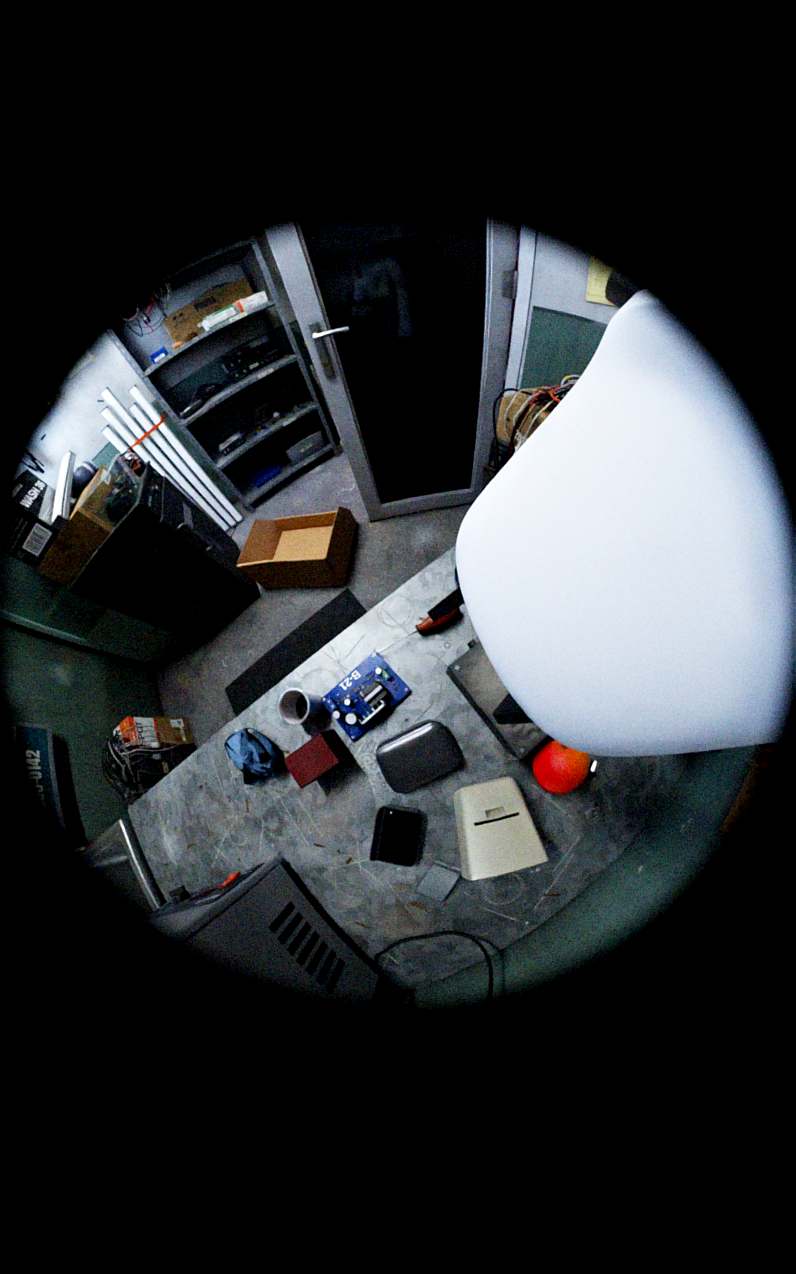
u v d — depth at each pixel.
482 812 0.215
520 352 0.619
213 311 0.712
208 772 0.339
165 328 0.618
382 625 0.400
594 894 0.173
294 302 0.438
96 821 0.466
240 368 1.082
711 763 0.183
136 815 0.306
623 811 0.228
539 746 0.295
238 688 1.276
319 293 0.431
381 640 0.391
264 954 0.116
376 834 0.262
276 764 0.315
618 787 0.245
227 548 1.384
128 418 0.832
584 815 0.242
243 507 1.920
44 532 0.399
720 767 0.163
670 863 0.128
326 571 1.262
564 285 0.319
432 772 0.284
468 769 0.300
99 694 0.881
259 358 1.102
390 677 0.353
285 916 0.180
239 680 1.293
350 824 0.289
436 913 0.217
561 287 0.330
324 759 0.285
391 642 0.387
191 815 0.307
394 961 0.182
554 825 0.246
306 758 0.288
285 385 1.474
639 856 0.174
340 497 1.728
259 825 0.297
